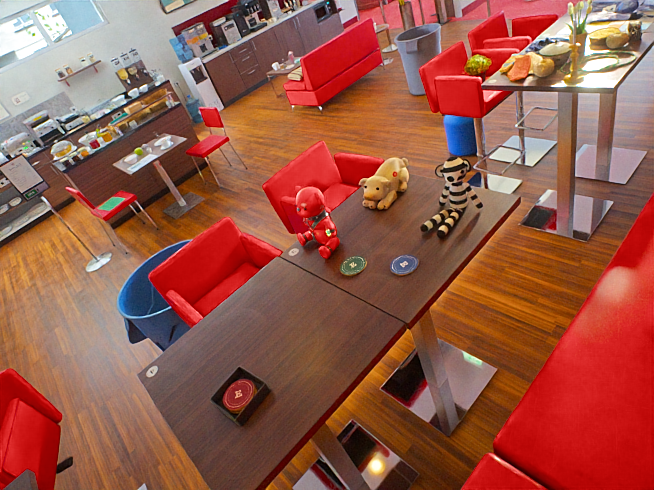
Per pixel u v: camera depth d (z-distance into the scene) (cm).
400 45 474.5
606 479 100.6
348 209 170.9
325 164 228.4
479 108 250.2
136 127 483.2
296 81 583.6
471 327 231.4
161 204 513.3
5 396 159.0
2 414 160.7
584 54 209.7
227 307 148.1
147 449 239.7
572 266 239.8
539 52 210.5
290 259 157.7
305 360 118.2
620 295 137.3
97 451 250.4
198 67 707.7
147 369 137.0
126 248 451.8
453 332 232.8
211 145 473.7
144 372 136.3
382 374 227.3
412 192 165.0
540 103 396.6
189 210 472.4
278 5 793.1
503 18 306.5
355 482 181.4
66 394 300.1
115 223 502.4
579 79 189.5
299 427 102.7
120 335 333.7
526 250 261.0
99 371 307.9
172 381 129.0
